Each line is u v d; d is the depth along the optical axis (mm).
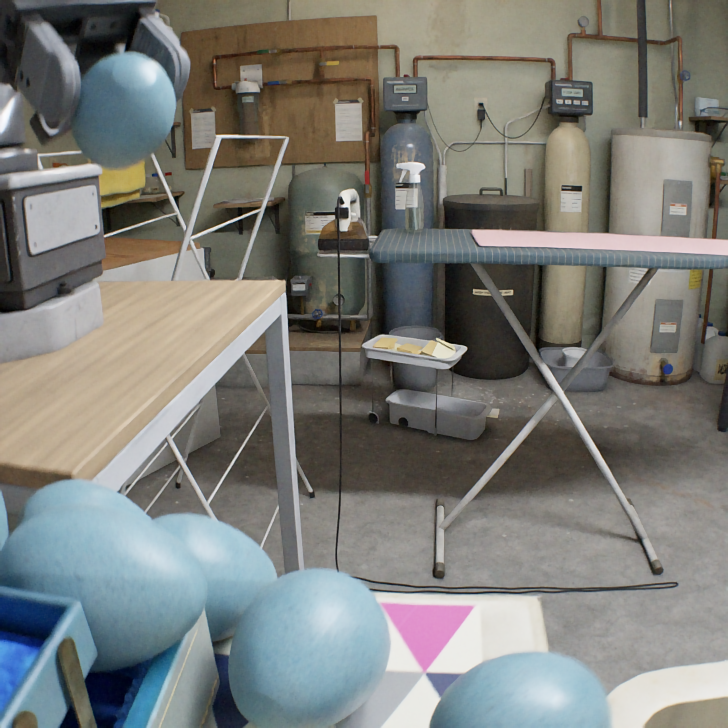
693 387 2851
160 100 305
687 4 2774
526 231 1682
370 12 3032
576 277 3008
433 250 1396
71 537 181
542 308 3151
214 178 3407
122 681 231
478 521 1909
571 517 1893
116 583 175
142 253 2094
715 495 1925
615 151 2799
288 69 3159
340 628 207
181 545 200
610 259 1340
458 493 2075
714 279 3211
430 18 3005
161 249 2158
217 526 265
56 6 293
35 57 282
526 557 1715
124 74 290
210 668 229
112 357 562
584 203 2908
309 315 3078
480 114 3096
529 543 1779
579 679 175
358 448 2414
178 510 2000
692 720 259
